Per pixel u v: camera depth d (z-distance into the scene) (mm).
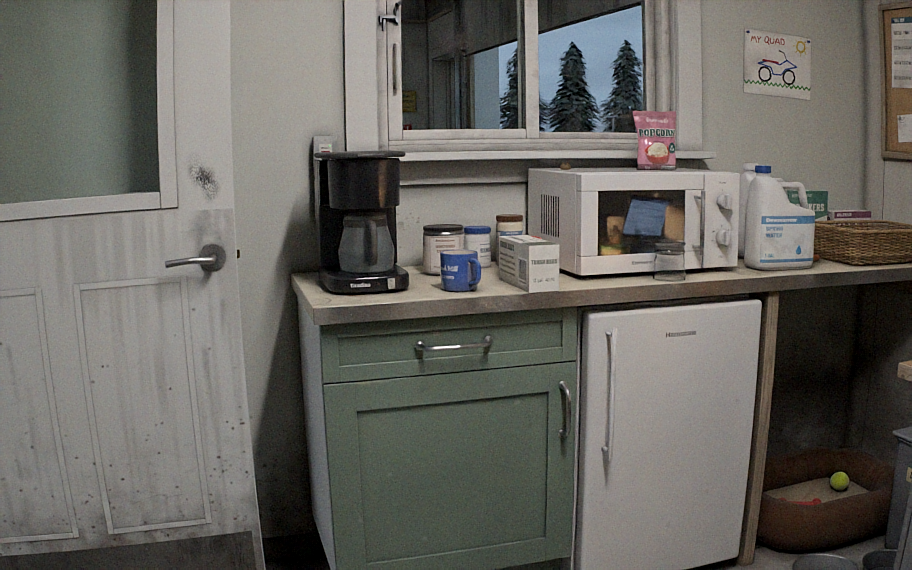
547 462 2043
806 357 2818
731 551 2255
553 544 2095
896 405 2674
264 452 2315
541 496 2065
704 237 2089
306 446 2348
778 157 2631
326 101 2185
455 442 1968
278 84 2139
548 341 1989
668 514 2159
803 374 2828
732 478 2201
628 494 2107
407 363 1888
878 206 2705
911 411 2602
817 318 2801
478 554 2036
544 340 1985
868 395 2816
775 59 2560
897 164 2590
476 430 1978
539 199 2271
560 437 2037
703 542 2216
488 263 2283
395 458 1931
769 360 2169
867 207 2760
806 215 2179
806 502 2507
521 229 2290
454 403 1949
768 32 2535
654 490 2129
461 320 1907
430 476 1966
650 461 2107
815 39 2596
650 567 2178
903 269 2247
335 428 1867
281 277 2239
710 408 2132
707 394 2120
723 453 2174
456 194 2339
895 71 2519
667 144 2208
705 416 2132
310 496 2378
